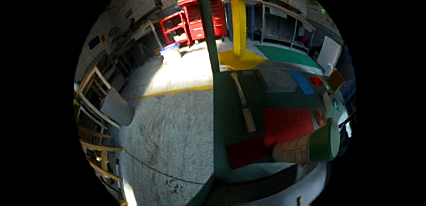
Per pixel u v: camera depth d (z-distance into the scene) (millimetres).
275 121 230
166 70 1022
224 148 215
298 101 252
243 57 897
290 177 174
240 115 271
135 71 1596
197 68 889
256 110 272
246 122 236
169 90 738
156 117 568
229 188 241
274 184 190
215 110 297
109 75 626
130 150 372
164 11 955
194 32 1245
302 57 920
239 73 403
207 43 297
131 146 399
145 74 1169
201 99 615
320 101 205
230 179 152
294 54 976
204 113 541
